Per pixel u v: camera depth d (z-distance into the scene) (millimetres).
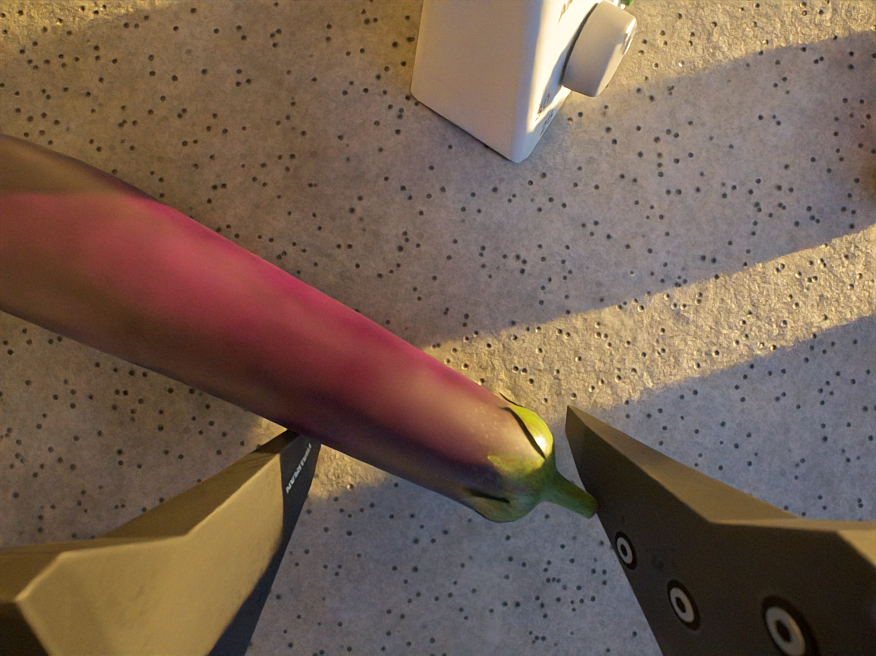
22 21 134
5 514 134
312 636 135
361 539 135
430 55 106
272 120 135
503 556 135
